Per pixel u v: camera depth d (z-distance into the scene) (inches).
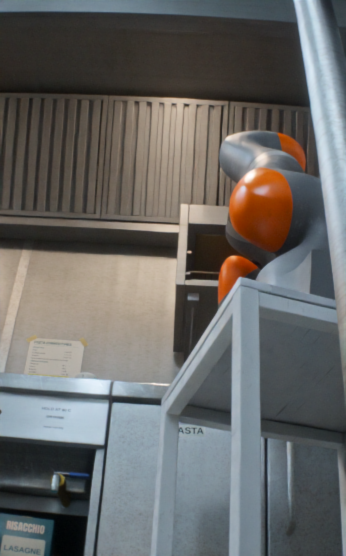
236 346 35.81
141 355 100.55
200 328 94.64
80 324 103.66
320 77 21.56
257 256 72.67
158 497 44.12
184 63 107.79
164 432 47.02
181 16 79.74
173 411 47.67
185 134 111.43
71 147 111.25
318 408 48.61
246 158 63.21
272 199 50.86
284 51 104.75
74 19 80.64
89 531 54.89
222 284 76.13
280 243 52.02
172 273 110.14
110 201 111.36
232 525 30.08
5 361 99.11
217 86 111.03
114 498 55.77
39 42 105.60
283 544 53.50
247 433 32.36
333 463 58.07
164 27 81.10
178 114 110.82
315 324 38.46
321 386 46.08
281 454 58.58
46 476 64.05
